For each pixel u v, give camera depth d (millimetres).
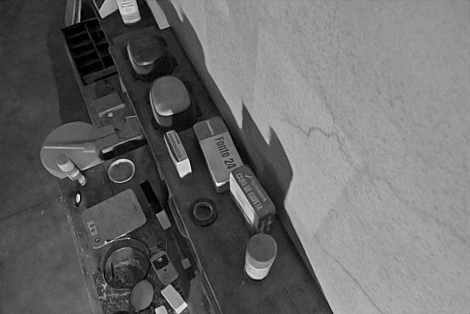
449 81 250
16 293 2045
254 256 585
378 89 323
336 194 487
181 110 883
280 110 554
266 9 464
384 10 280
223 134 844
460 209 287
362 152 387
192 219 782
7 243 2181
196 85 982
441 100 263
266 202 662
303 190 597
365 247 469
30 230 2220
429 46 254
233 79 717
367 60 321
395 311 461
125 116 1635
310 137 492
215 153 820
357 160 403
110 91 1703
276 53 488
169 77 923
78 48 1785
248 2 507
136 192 1480
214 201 822
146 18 1336
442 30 239
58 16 3121
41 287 2061
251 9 507
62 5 3188
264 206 659
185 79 992
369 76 327
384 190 377
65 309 2007
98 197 1469
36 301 2026
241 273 747
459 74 241
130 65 1015
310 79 430
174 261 1348
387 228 400
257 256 585
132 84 983
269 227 747
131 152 1569
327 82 397
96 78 1713
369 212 424
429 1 240
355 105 365
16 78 2791
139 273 1326
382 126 338
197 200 803
